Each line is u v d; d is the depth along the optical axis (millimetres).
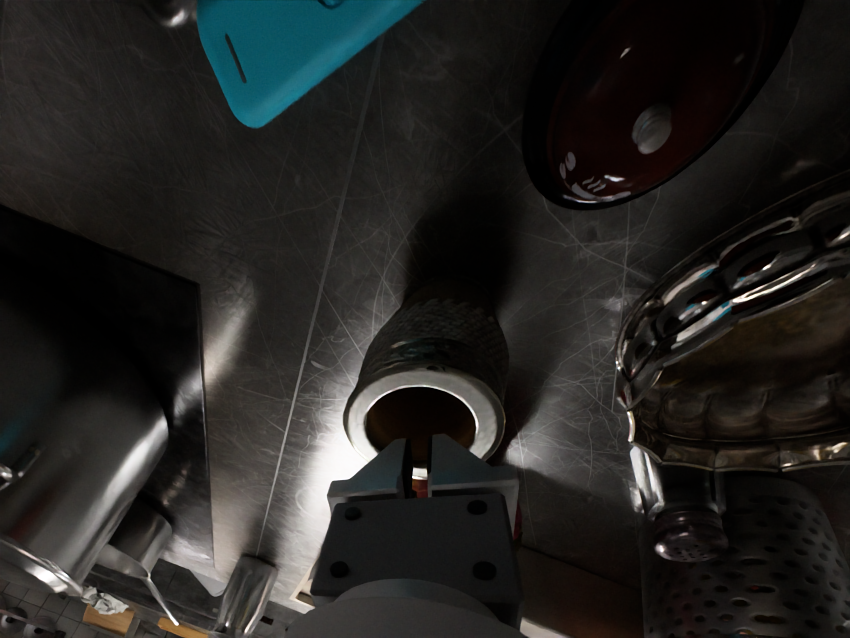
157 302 324
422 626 79
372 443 240
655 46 125
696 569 273
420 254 233
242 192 235
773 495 271
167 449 526
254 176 226
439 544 120
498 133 181
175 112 213
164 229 271
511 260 221
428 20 160
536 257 216
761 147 160
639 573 425
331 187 219
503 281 231
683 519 243
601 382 263
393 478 154
